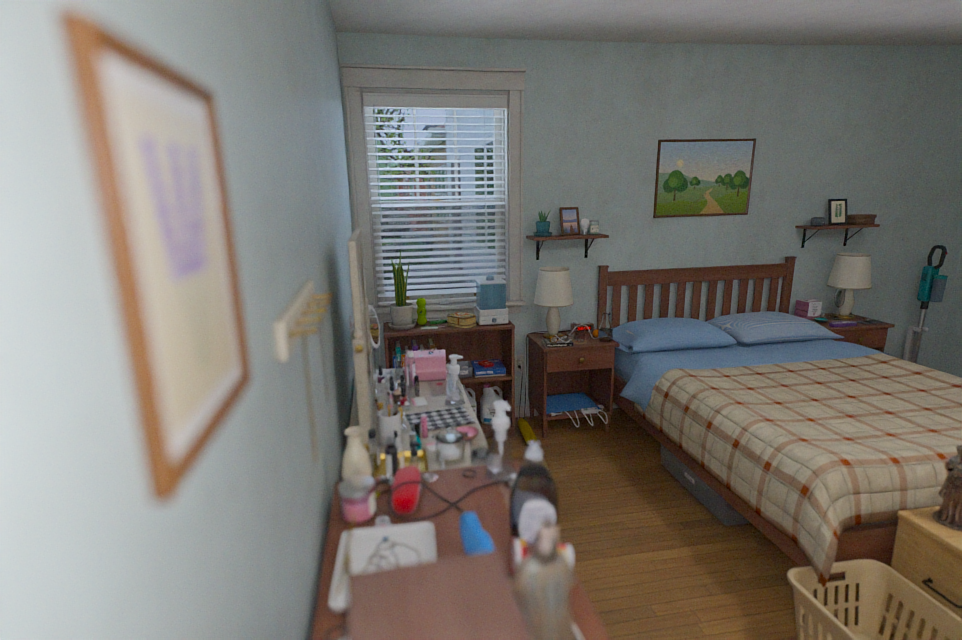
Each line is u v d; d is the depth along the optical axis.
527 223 3.515
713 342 3.359
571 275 3.657
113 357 0.332
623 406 3.458
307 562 0.979
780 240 3.895
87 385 0.302
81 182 0.310
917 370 2.908
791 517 1.999
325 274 1.572
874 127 3.823
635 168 3.566
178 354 0.413
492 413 3.503
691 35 3.269
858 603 1.959
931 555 1.823
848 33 3.363
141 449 0.360
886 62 3.725
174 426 0.398
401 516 1.218
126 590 0.334
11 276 0.248
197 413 0.446
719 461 2.399
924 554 1.845
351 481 1.218
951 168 4.015
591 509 2.719
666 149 3.568
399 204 3.381
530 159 3.422
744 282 3.870
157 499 0.370
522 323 3.672
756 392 2.657
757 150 3.699
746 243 3.849
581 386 3.849
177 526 0.412
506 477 1.340
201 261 0.477
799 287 4.016
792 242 3.916
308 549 0.997
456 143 3.449
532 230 3.532
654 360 3.109
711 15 2.903
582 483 2.957
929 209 4.063
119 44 0.337
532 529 1.060
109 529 0.317
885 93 3.777
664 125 3.535
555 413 3.475
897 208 4.011
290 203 1.028
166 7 0.463
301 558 0.921
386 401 1.965
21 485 0.247
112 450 0.325
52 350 0.274
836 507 1.879
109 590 0.315
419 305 3.327
